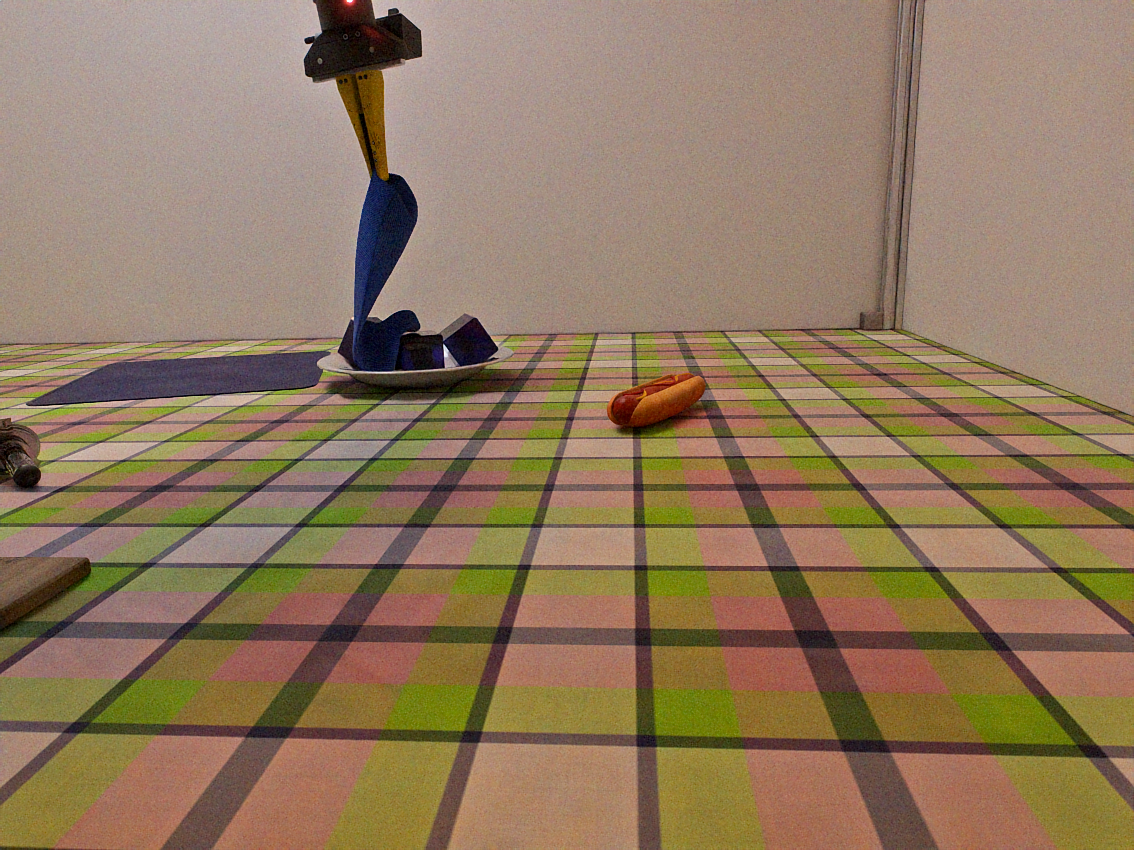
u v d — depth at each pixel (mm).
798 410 765
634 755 272
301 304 1402
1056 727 281
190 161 1360
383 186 889
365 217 887
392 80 1304
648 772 264
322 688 318
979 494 519
